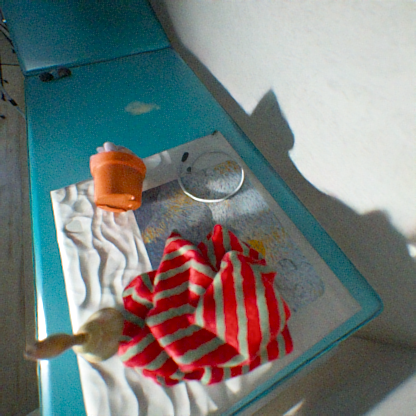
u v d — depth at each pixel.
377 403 0.348
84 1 0.859
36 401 0.769
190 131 0.588
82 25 0.824
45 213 0.450
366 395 0.375
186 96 0.672
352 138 0.372
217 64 0.706
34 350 0.195
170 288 0.336
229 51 0.614
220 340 0.296
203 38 0.725
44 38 0.783
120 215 0.445
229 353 0.285
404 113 0.290
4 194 1.235
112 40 0.824
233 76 0.645
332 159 0.429
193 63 0.887
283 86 0.474
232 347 0.289
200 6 0.664
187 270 0.355
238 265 0.298
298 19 0.379
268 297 0.294
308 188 0.529
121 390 0.300
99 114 0.622
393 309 0.434
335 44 0.337
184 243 0.365
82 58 0.785
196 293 0.311
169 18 0.938
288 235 0.422
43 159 0.530
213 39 0.668
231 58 0.618
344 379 0.445
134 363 0.282
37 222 0.442
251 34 0.503
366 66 0.310
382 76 0.296
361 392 0.388
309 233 0.432
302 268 0.388
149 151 0.549
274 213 0.451
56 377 0.310
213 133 0.571
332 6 0.320
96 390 0.299
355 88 0.335
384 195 0.359
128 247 0.409
